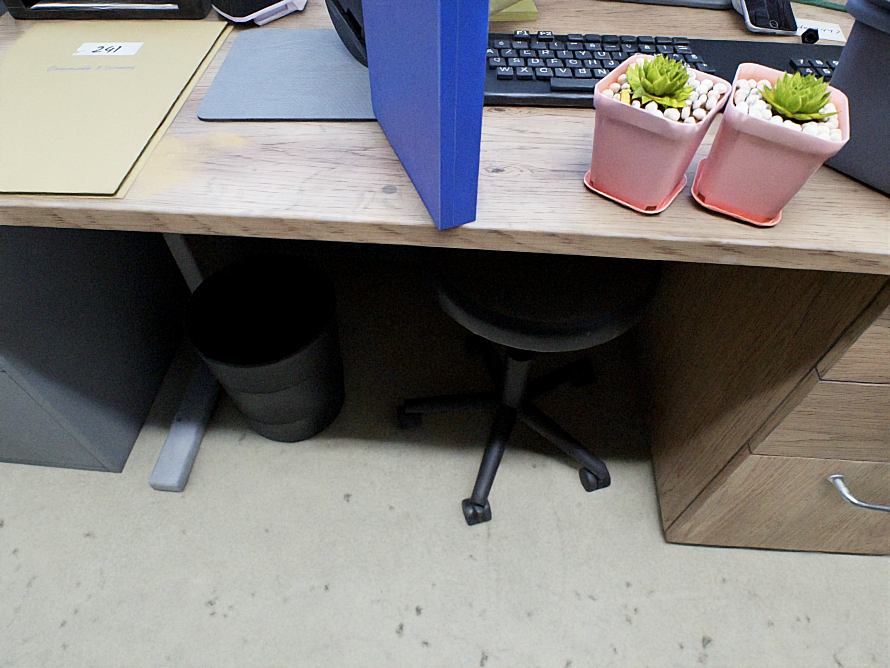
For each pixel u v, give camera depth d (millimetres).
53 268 871
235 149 491
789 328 640
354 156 484
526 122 520
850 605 940
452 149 371
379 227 436
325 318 1115
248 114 519
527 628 921
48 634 905
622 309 674
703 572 976
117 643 899
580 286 691
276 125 515
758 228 430
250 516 1036
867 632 912
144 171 470
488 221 432
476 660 891
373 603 944
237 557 989
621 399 1199
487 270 708
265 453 1116
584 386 1219
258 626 919
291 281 1084
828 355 568
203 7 653
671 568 981
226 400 1192
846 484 760
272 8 640
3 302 777
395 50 394
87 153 477
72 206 443
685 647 902
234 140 499
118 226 455
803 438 673
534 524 1030
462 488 1073
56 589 949
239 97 539
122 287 1053
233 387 959
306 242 1429
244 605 939
